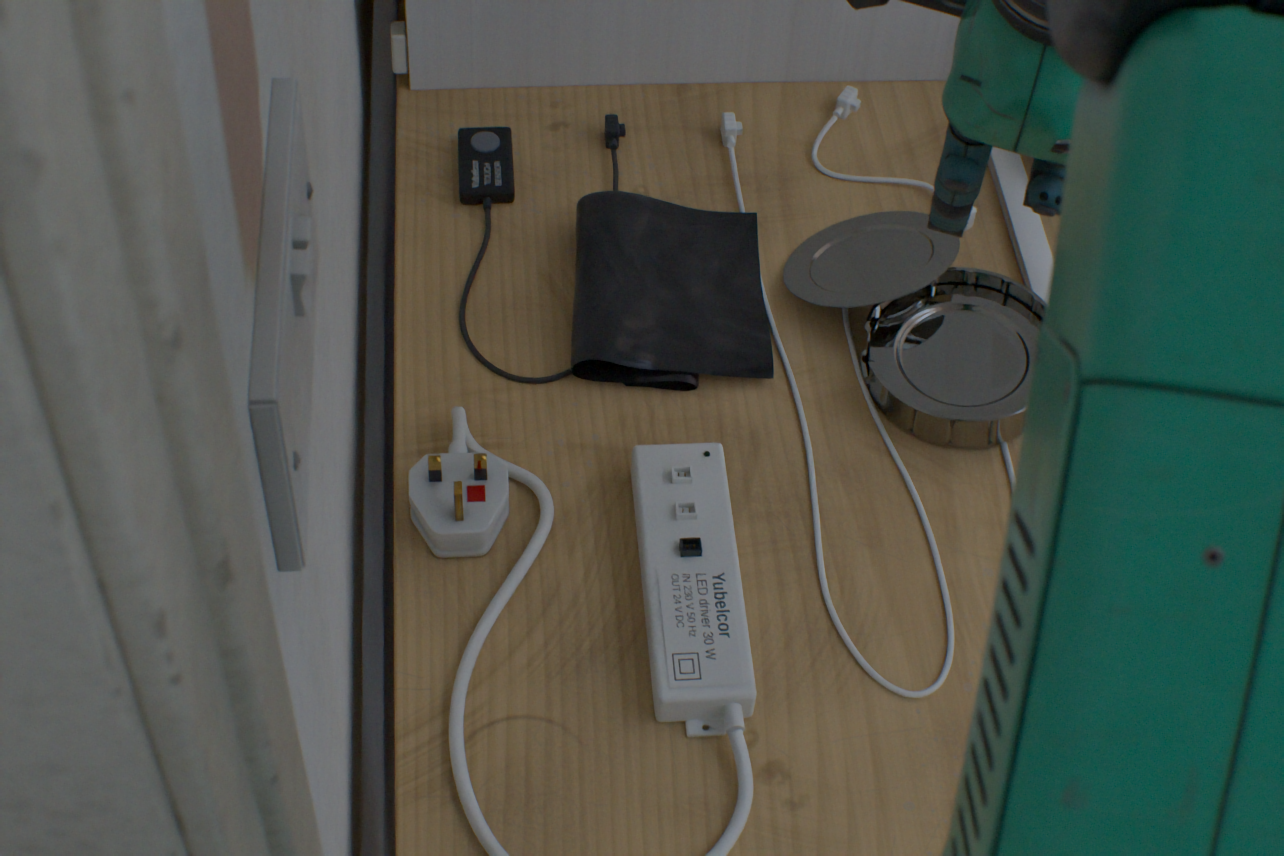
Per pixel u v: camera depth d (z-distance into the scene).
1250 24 0.295
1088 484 0.316
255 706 0.404
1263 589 0.312
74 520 0.296
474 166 1.086
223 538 0.358
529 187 1.093
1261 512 0.310
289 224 0.586
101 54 0.264
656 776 0.850
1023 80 0.702
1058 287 0.355
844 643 0.900
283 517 0.579
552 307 1.033
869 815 0.841
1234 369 0.306
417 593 0.909
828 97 1.156
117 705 0.330
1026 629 0.332
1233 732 0.317
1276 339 0.304
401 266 1.048
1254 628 0.314
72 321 0.263
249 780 0.425
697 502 0.923
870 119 1.144
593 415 0.985
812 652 0.896
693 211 1.067
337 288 0.907
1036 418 0.356
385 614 1.232
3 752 0.340
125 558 0.306
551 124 1.129
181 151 0.317
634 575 0.921
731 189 1.099
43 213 0.246
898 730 0.870
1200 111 0.299
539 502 0.940
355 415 1.009
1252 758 0.317
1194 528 0.311
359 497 1.017
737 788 0.847
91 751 0.342
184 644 0.342
